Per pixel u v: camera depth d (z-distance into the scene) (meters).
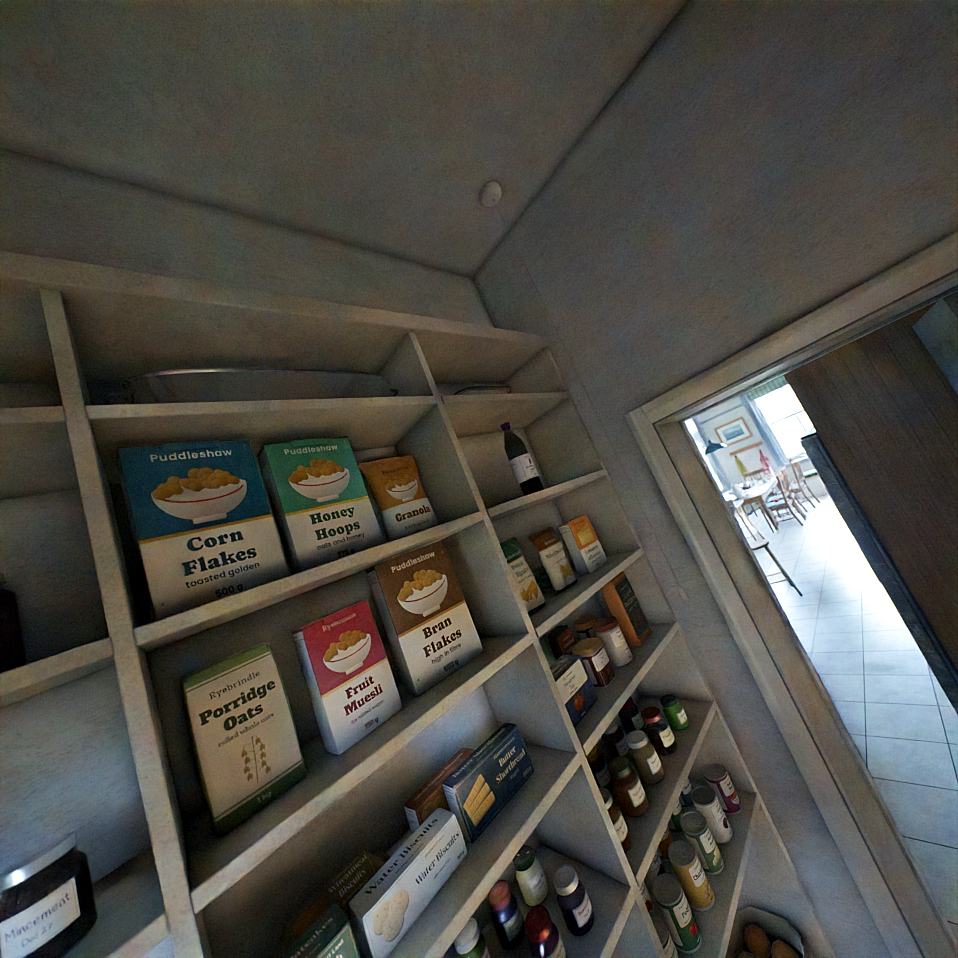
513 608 0.922
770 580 4.872
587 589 1.086
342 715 0.671
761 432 8.869
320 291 1.260
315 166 1.139
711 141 1.121
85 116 0.856
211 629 0.753
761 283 1.092
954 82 0.808
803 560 5.070
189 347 0.795
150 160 0.974
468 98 1.127
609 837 0.821
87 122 0.867
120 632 0.486
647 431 1.384
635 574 1.393
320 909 0.631
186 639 0.725
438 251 1.646
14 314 0.594
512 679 0.968
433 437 1.041
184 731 0.676
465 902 0.603
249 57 0.870
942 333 1.251
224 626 0.768
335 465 0.859
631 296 1.358
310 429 0.856
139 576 0.718
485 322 1.815
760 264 1.087
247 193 1.136
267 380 0.793
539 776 0.821
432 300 1.623
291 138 1.048
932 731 2.073
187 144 0.973
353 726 0.676
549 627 0.939
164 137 0.943
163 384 0.686
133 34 0.774
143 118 0.896
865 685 2.572
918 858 1.571
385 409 0.912
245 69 0.886
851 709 2.428
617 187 1.331
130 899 0.474
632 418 1.409
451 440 0.988
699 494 1.355
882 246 0.918
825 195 0.972
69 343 0.569
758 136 1.045
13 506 0.654
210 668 0.594
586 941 0.734
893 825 1.249
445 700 0.708
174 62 0.832
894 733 2.150
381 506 0.921
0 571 0.618
